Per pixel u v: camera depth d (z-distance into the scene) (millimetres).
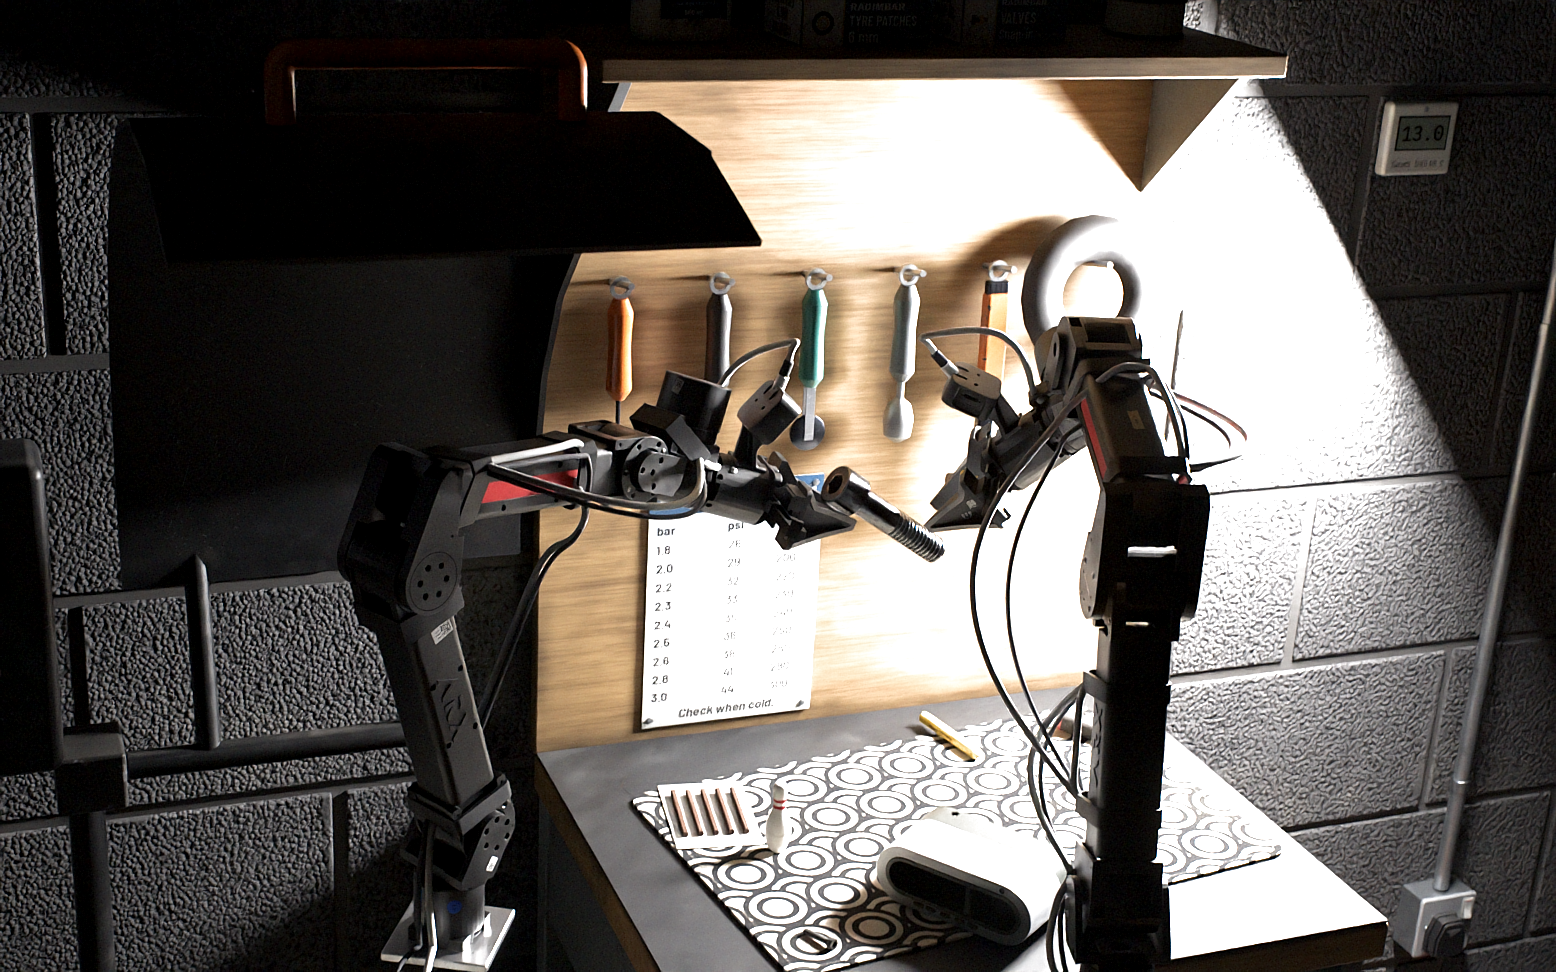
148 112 1818
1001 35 1918
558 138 1403
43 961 2062
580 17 1925
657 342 2043
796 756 2180
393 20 1865
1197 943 1884
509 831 1788
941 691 2315
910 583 2249
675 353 2054
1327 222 2308
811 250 2068
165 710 2015
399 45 1386
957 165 2093
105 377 1883
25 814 2004
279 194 1270
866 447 2170
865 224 2079
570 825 2039
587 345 2017
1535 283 2449
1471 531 2545
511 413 1938
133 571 1864
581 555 2095
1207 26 2170
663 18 1809
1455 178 2349
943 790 2120
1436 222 2361
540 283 1831
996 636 2315
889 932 1866
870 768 2156
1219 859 2020
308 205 1266
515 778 2182
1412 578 2538
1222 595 2440
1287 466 2406
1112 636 1665
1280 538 2442
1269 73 1978
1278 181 2266
